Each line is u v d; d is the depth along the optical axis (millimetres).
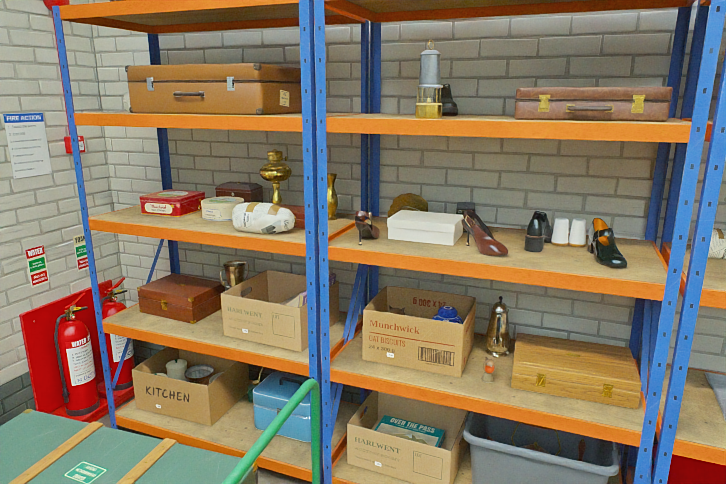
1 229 2464
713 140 1405
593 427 1719
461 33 2126
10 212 2494
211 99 2045
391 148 2355
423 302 2288
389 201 2418
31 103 2539
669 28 1866
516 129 1584
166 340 2344
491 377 1962
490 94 2141
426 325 1986
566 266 1703
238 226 2099
